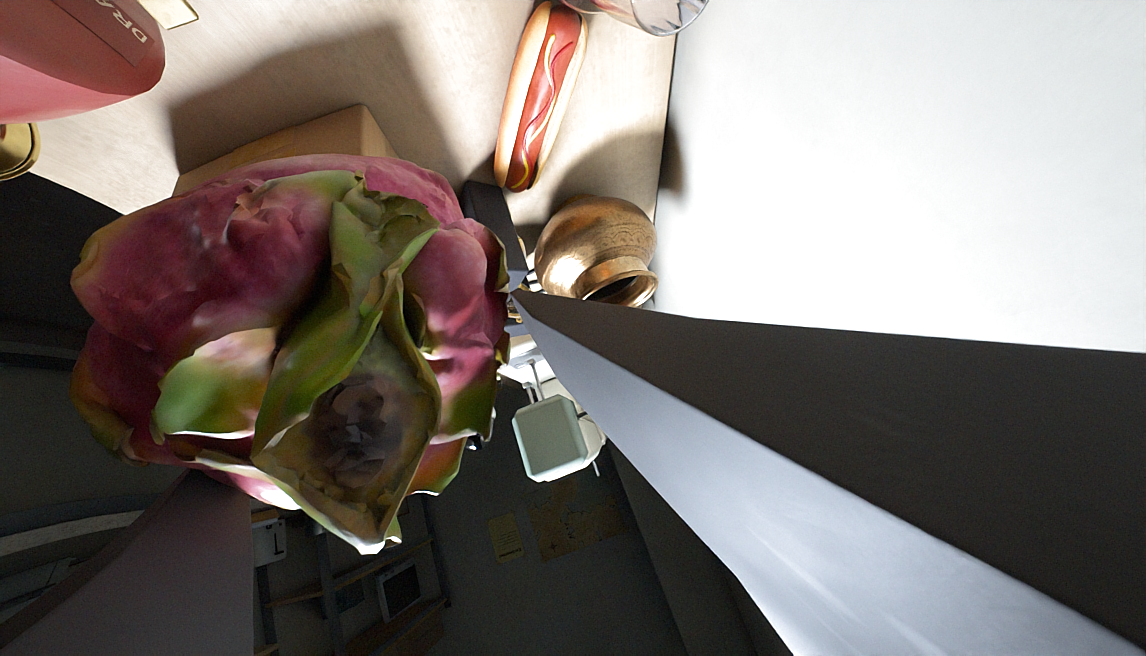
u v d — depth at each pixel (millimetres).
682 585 1254
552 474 458
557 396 497
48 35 70
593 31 212
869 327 183
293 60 161
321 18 150
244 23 135
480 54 201
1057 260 84
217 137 174
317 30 154
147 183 172
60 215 659
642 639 1779
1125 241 68
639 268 317
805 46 150
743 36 186
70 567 754
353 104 196
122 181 163
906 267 147
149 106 141
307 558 1571
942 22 90
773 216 233
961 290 123
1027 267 94
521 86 204
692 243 394
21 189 591
